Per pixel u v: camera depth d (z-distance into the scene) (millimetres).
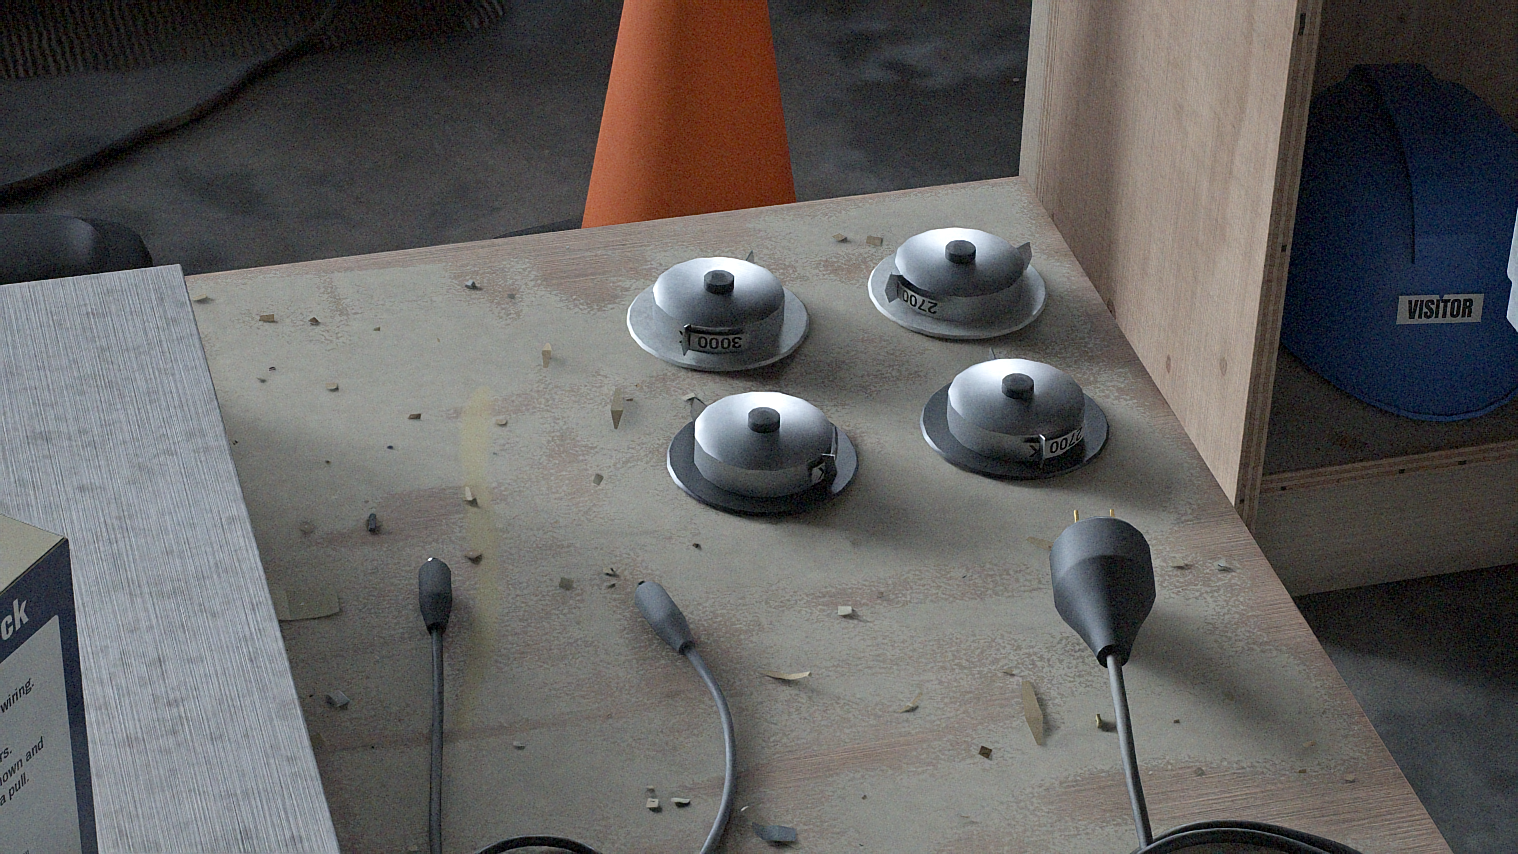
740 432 1376
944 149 3107
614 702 1272
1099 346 1460
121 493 1278
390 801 1226
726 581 1329
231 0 3282
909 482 1382
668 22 2685
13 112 3113
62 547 1042
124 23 3242
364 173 3049
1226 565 1344
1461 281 2591
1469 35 2859
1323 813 1235
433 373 1432
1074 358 1453
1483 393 2601
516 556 1337
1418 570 2633
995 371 1414
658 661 1291
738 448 1367
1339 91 2682
